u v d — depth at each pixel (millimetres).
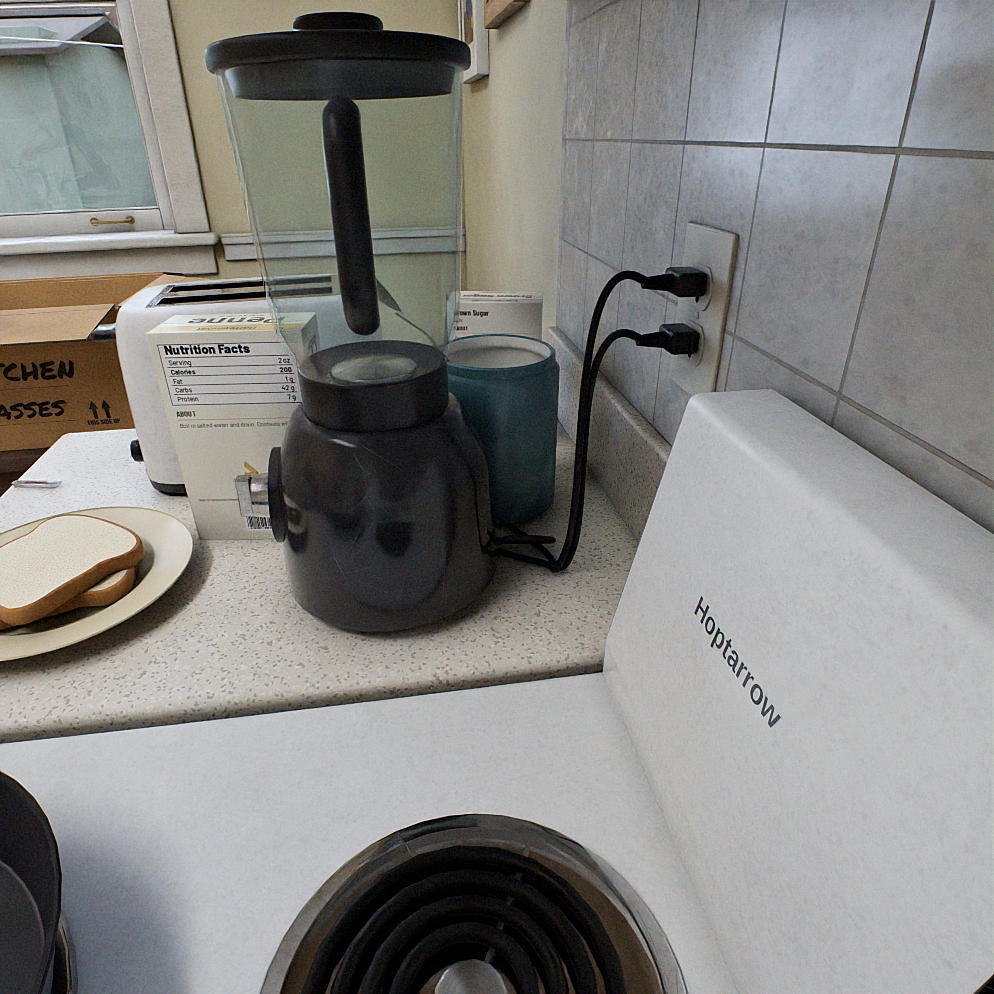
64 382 1112
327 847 337
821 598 246
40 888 283
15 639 449
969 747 182
